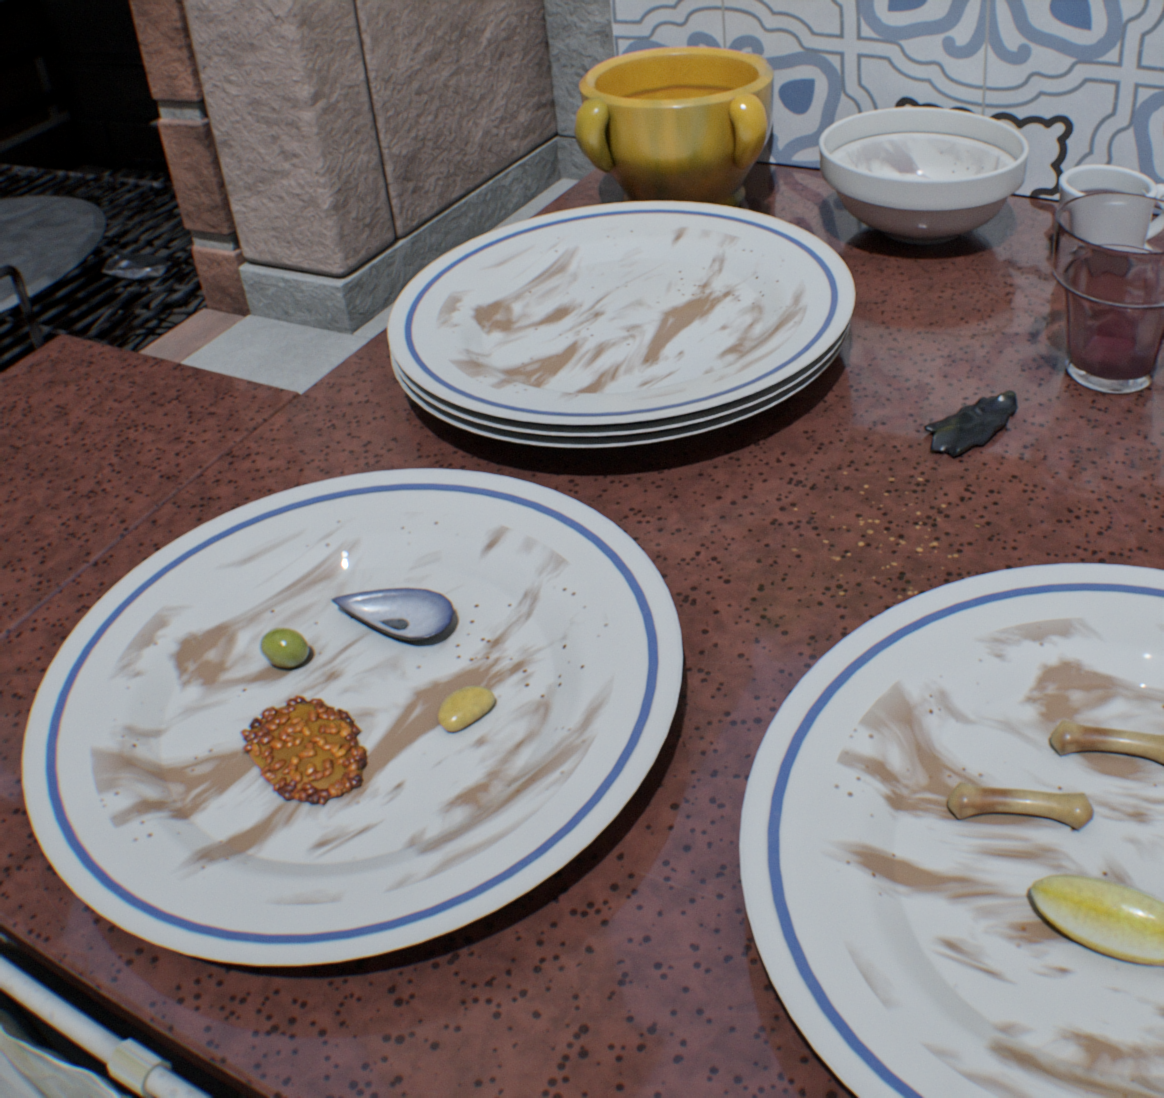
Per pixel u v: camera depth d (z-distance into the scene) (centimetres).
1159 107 76.0
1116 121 77.8
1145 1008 31.6
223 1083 67.0
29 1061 36.8
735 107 75.1
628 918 36.3
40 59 142.6
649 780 41.2
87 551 53.6
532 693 44.2
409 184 82.1
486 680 44.9
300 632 47.5
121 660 44.5
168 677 44.8
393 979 34.5
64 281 104.0
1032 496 54.0
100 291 103.0
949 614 44.6
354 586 49.9
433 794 40.1
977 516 53.0
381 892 35.2
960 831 37.8
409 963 35.0
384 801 39.9
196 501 56.8
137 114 143.8
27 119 142.5
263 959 32.6
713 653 46.6
